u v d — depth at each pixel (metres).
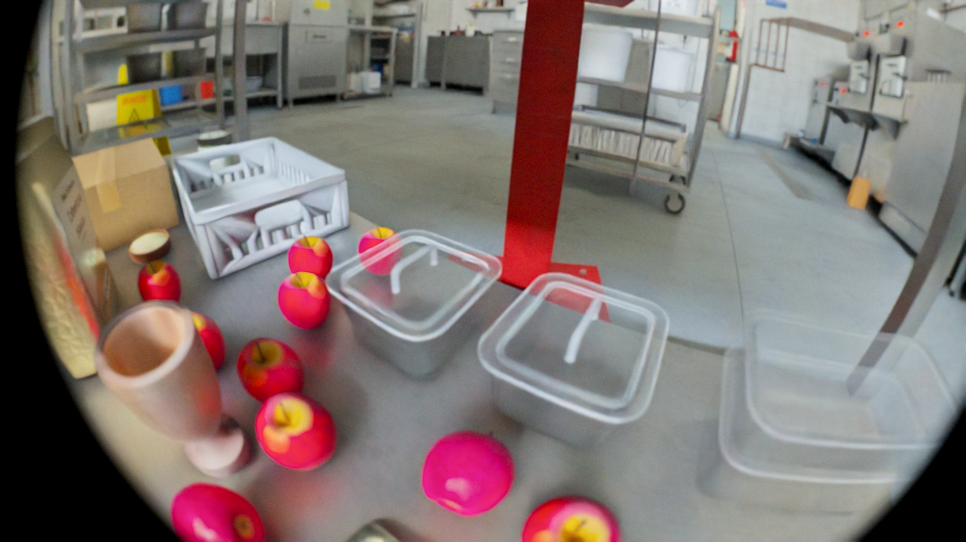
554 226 0.670
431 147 2.122
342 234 0.617
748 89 3.860
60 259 0.129
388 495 0.197
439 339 0.322
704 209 1.536
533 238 0.680
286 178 0.783
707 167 2.349
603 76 1.546
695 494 0.203
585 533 0.145
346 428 0.254
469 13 5.649
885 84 1.531
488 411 0.309
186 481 0.121
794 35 3.381
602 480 0.232
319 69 3.195
